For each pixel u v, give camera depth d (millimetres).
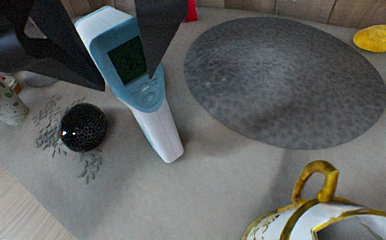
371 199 152
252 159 209
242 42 352
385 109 212
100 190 209
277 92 260
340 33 350
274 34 360
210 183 199
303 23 384
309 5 373
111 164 231
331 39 331
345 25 365
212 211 180
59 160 245
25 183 225
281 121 229
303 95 249
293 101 245
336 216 56
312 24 386
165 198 195
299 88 258
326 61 288
